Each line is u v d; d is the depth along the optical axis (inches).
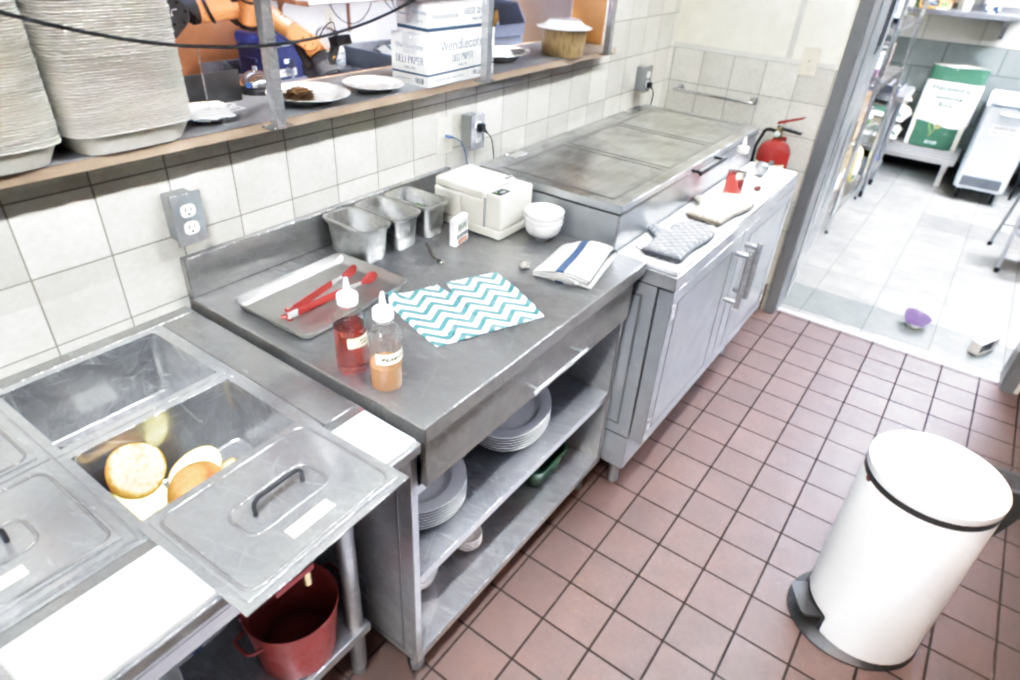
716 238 79.18
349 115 67.86
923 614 66.01
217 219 59.79
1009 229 183.69
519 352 55.27
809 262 158.38
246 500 40.16
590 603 75.64
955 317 138.84
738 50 119.47
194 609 34.45
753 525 87.00
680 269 71.42
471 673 67.94
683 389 92.02
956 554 61.07
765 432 103.37
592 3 101.59
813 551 83.94
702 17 120.78
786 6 112.28
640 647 71.43
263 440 51.53
